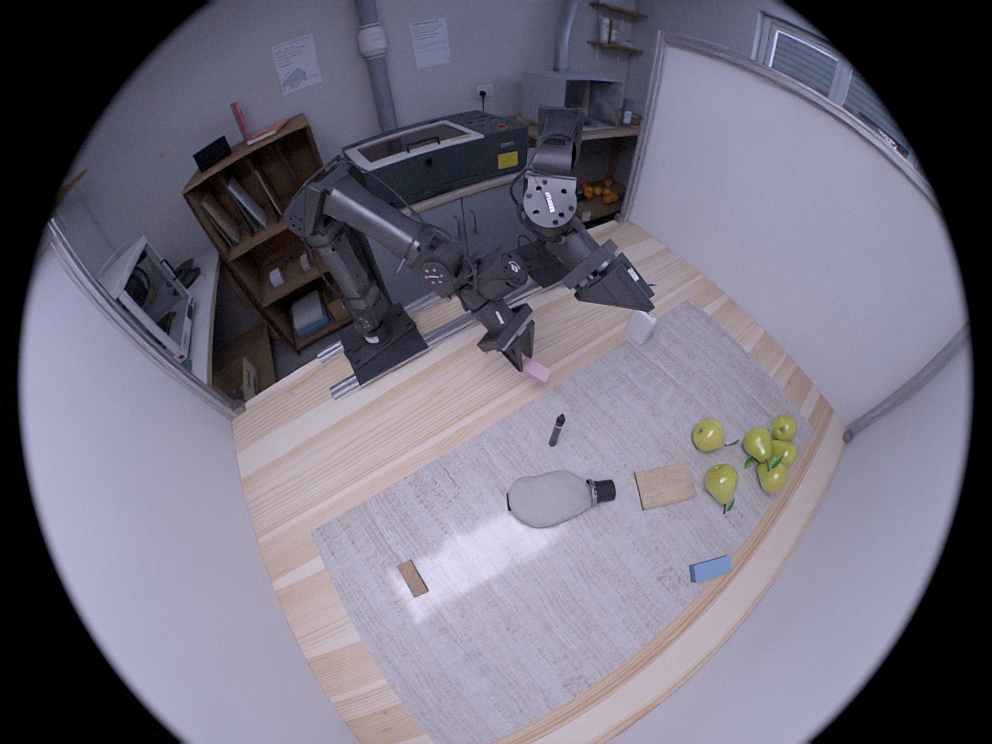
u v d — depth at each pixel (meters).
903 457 0.294
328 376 0.766
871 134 0.204
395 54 1.088
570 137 0.365
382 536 0.571
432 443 0.670
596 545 0.551
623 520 0.571
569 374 0.743
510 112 1.701
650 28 1.244
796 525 0.512
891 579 0.157
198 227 1.181
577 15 1.189
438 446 0.666
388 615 0.492
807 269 0.579
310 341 1.799
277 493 0.612
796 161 0.446
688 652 0.419
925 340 0.291
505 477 0.628
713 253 0.842
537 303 0.859
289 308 1.948
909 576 0.121
